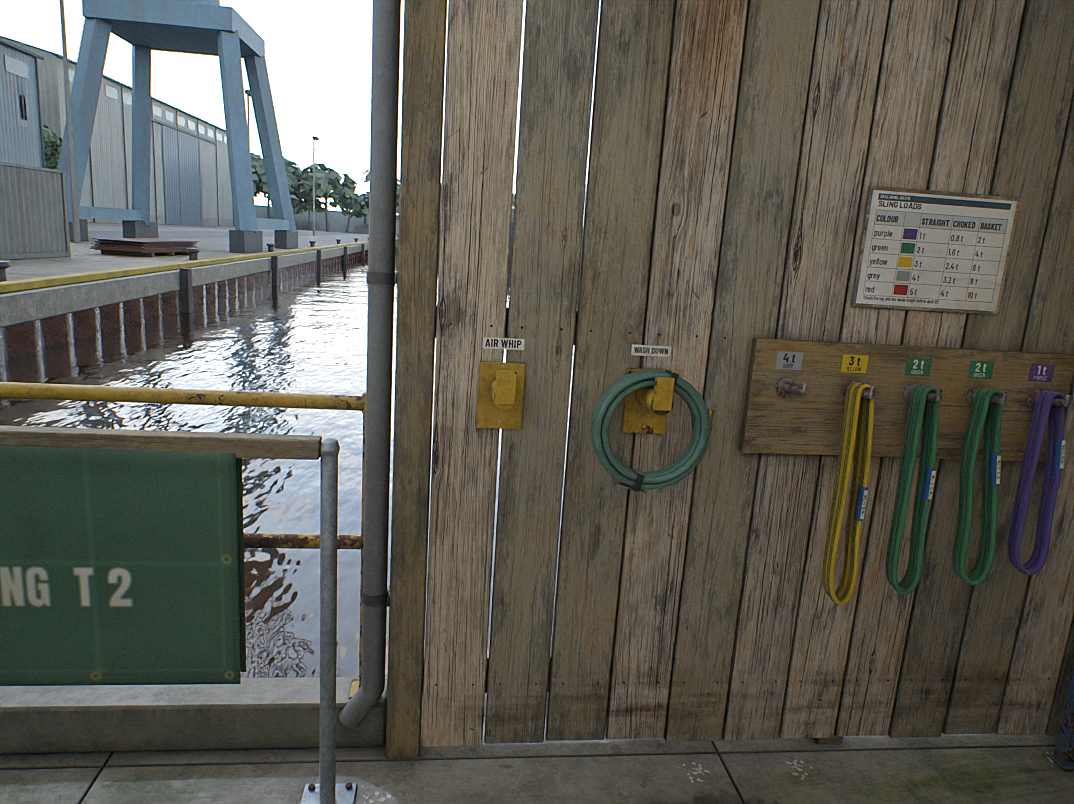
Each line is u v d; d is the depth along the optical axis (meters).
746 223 1.965
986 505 2.115
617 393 1.918
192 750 2.176
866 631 2.285
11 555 1.737
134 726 2.130
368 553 2.066
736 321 2.021
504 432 2.014
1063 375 2.137
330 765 1.963
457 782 2.119
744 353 2.044
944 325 2.094
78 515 1.735
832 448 2.103
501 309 1.940
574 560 2.121
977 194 2.014
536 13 1.794
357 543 2.145
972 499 2.070
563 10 1.800
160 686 2.218
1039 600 2.334
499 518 2.066
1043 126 2.000
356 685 2.277
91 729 2.117
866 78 1.918
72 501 1.726
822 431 2.088
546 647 2.171
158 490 1.744
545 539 2.096
